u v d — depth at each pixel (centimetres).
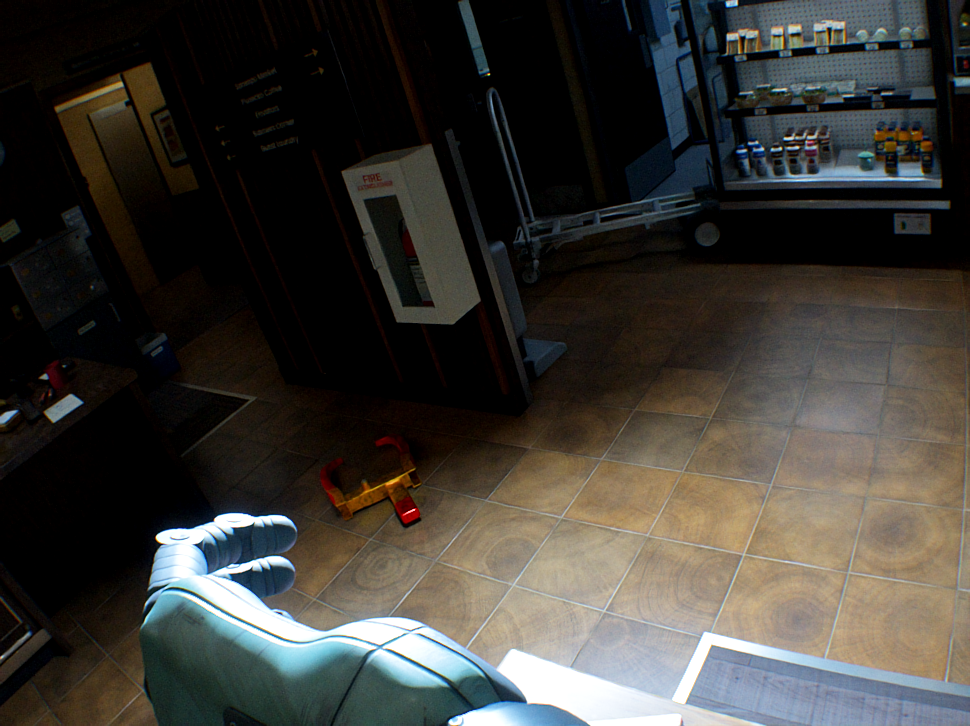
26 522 235.9
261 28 239.8
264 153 278.4
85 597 251.4
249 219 314.4
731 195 341.7
